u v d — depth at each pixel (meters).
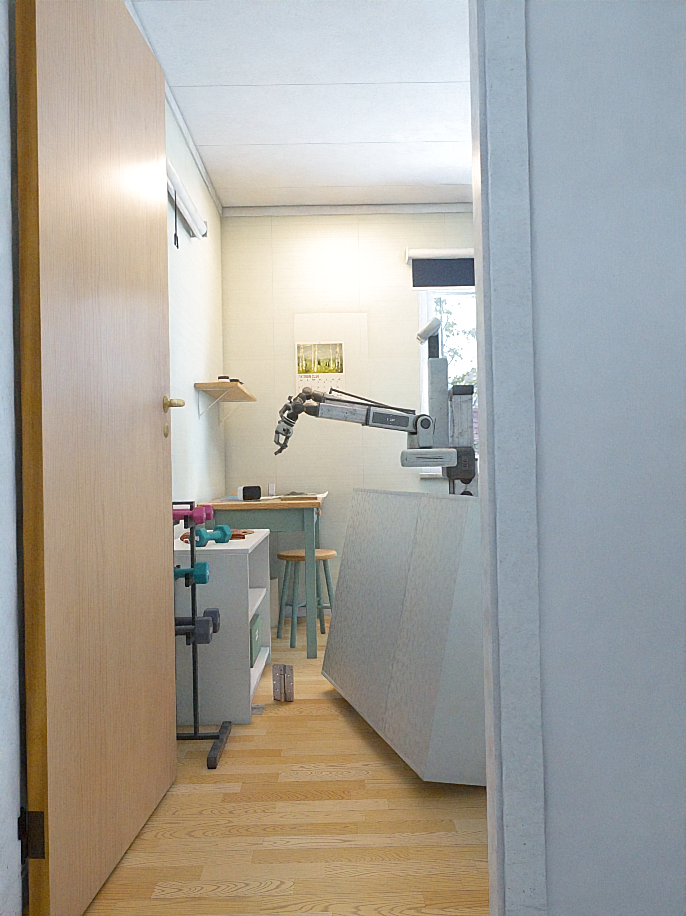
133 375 1.963
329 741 2.574
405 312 4.787
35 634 1.438
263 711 2.907
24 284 1.448
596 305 1.328
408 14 2.779
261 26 2.836
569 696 1.319
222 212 4.773
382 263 4.790
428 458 3.932
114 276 1.841
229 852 1.843
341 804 2.092
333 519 4.766
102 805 1.695
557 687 1.319
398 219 4.795
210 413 4.245
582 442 1.325
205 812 2.061
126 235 1.933
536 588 1.308
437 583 2.219
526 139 1.318
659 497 1.325
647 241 1.331
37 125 1.451
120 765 1.811
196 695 2.512
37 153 1.450
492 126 1.318
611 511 1.324
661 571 1.323
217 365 4.536
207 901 1.636
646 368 1.328
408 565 2.458
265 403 4.772
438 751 2.077
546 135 1.332
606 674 1.320
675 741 1.319
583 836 1.316
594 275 1.329
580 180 1.331
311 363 4.773
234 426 4.768
